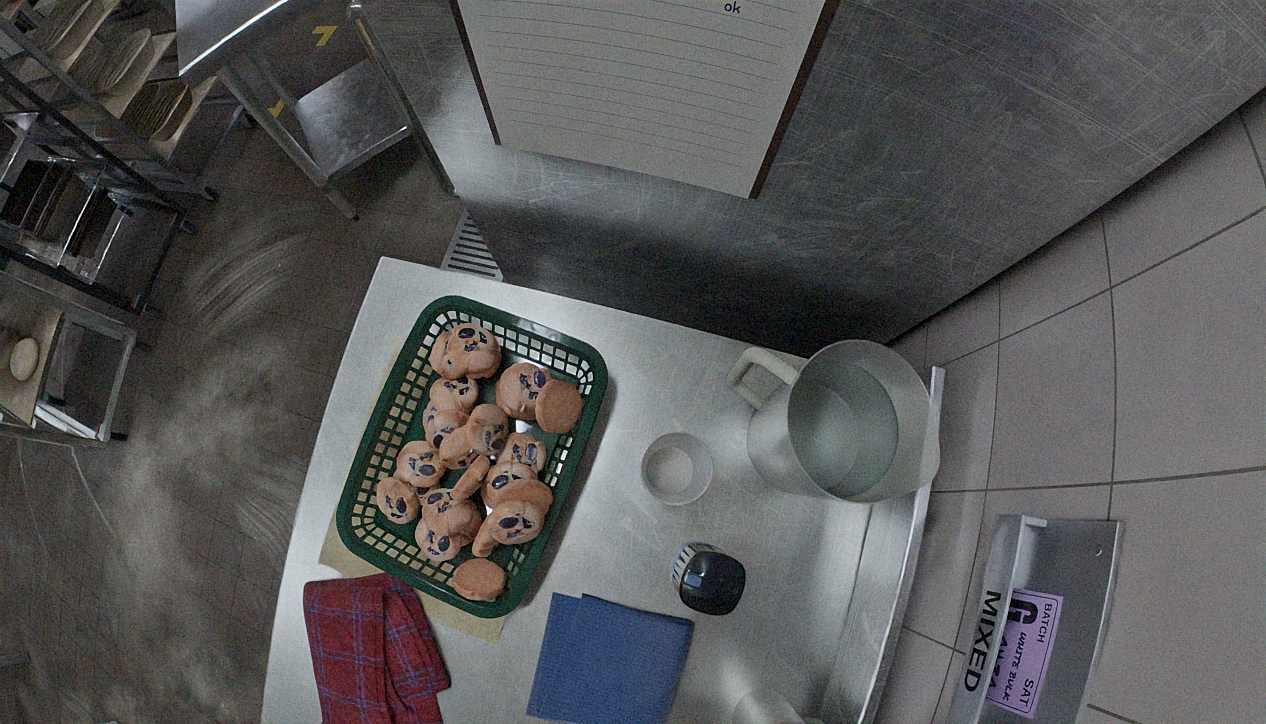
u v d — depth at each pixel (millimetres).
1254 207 153
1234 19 100
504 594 537
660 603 539
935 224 368
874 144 310
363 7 281
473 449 539
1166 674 161
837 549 551
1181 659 155
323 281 1588
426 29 300
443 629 530
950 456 482
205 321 1560
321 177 1354
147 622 1304
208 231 1645
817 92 283
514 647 527
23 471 1407
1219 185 180
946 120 264
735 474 571
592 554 551
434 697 506
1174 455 206
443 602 534
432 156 601
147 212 1680
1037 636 266
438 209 1643
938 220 362
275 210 1657
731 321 717
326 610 498
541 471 566
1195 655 147
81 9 828
